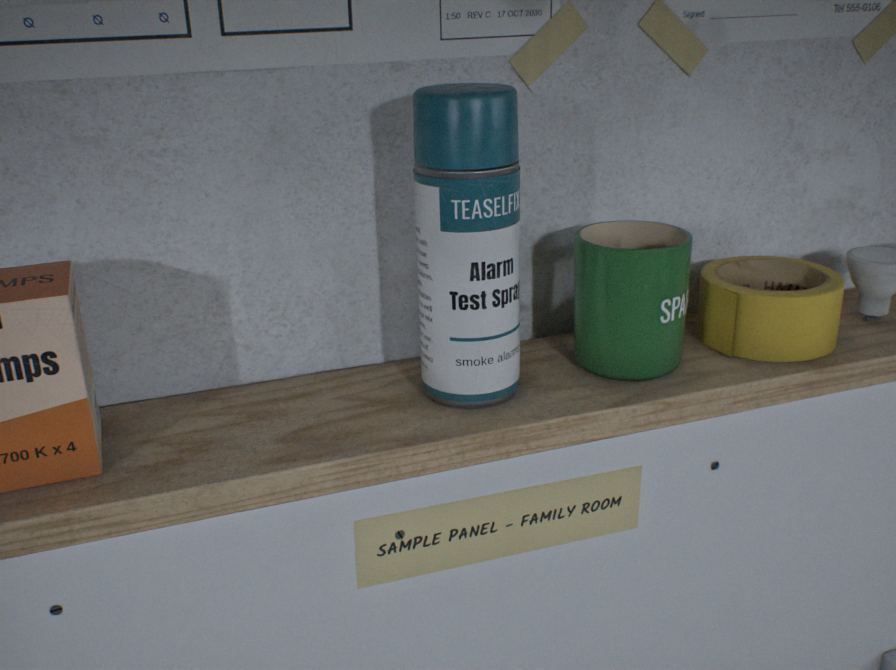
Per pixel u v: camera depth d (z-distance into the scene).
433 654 0.611
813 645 0.741
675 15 0.663
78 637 0.519
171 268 0.605
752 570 0.687
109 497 0.500
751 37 0.690
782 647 0.729
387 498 0.557
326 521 0.548
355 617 0.579
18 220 0.564
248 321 0.635
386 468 0.544
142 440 0.562
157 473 0.523
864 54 0.729
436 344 0.581
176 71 0.563
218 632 0.549
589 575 0.633
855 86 0.739
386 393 0.616
